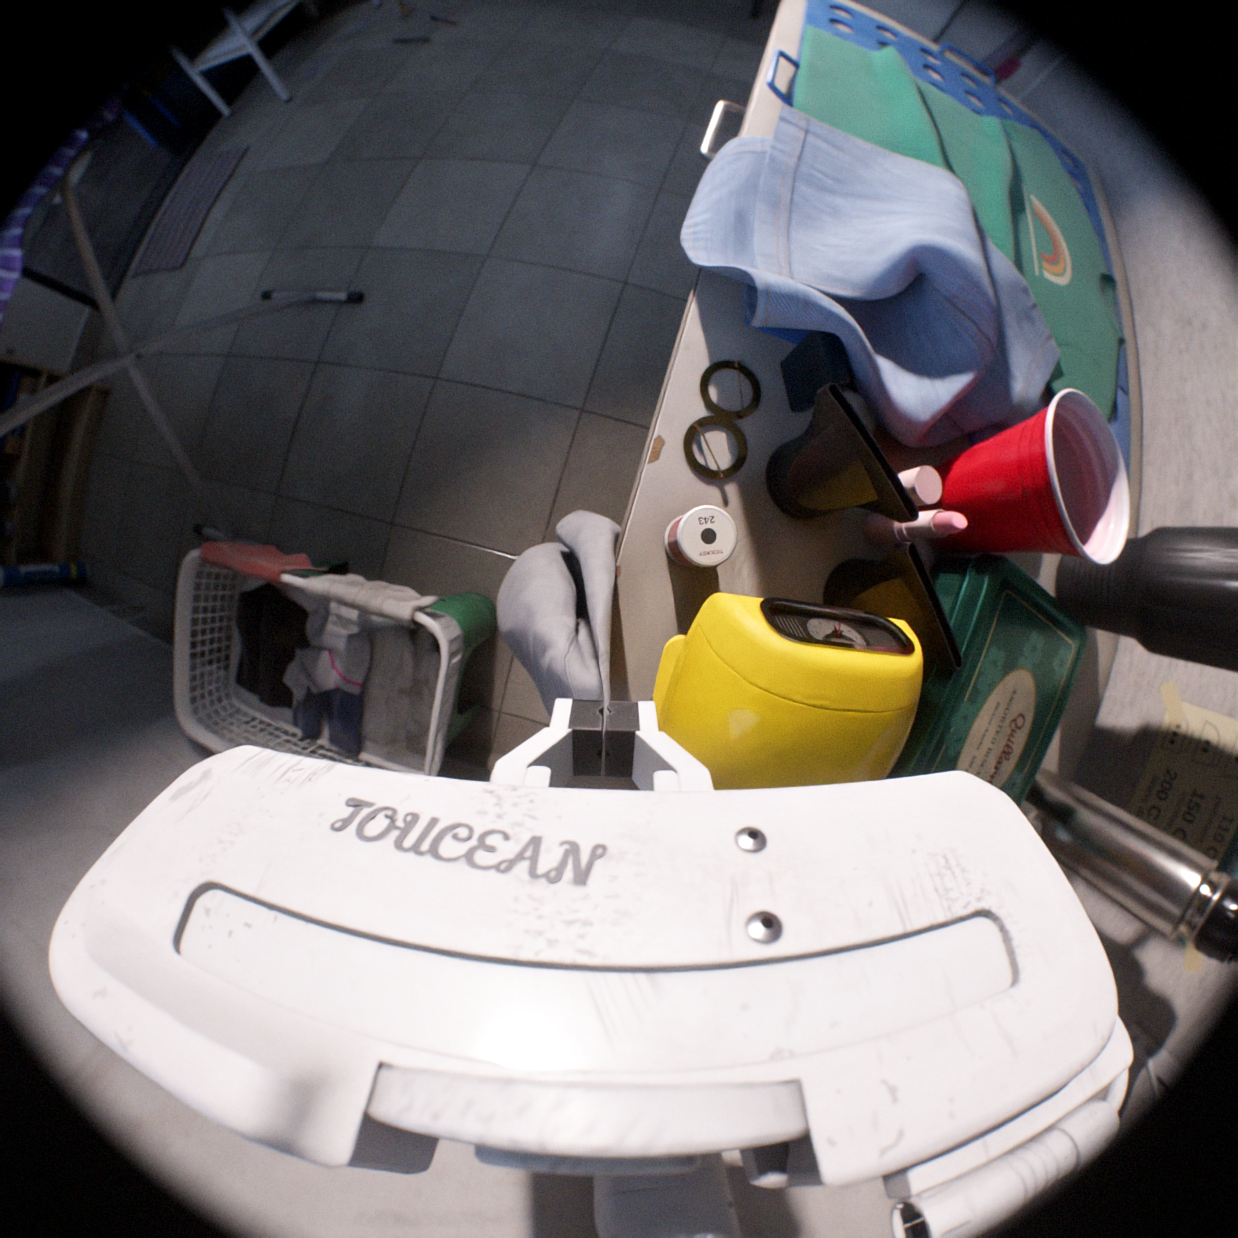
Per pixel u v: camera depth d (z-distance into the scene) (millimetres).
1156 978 127
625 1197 130
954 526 182
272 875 55
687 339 239
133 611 1003
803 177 210
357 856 63
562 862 67
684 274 975
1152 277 199
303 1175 136
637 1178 142
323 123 796
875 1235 128
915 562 187
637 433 1031
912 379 219
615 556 255
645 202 936
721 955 52
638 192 930
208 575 1012
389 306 947
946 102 194
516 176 903
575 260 958
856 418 173
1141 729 246
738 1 746
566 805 80
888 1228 132
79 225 218
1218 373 150
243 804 67
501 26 756
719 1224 106
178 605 573
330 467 1000
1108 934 198
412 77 789
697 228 228
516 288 962
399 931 52
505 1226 154
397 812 73
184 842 55
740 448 248
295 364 950
